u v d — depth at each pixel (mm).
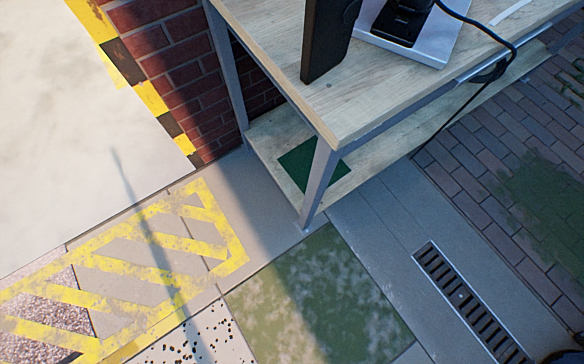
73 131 1399
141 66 726
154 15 637
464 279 1131
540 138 1410
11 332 1036
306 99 381
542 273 1144
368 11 432
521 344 1038
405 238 1197
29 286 1102
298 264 1148
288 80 396
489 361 1015
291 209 1244
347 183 1085
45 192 1265
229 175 1309
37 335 1033
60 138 1382
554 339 1045
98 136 1388
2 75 1547
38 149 1356
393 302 1094
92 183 1285
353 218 1230
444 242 1191
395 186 1294
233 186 1286
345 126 364
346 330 1053
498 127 1436
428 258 1163
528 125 1442
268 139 1162
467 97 1264
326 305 1087
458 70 418
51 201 1248
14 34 1682
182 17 679
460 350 1029
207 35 765
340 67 406
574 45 1692
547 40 1705
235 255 1161
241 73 965
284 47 421
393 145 1157
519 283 1126
